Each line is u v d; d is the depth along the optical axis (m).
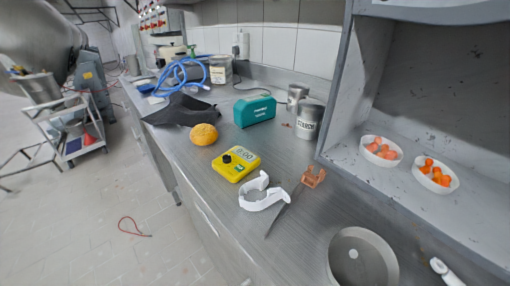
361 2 0.198
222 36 0.998
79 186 1.373
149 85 0.809
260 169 0.365
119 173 1.549
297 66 0.718
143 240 1.053
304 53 0.668
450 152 0.357
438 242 0.221
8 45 1.276
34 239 0.950
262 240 0.243
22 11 1.315
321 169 0.344
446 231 0.211
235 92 0.757
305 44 0.648
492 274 0.185
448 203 0.253
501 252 0.186
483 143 0.298
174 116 0.490
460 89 0.302
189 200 0.470
